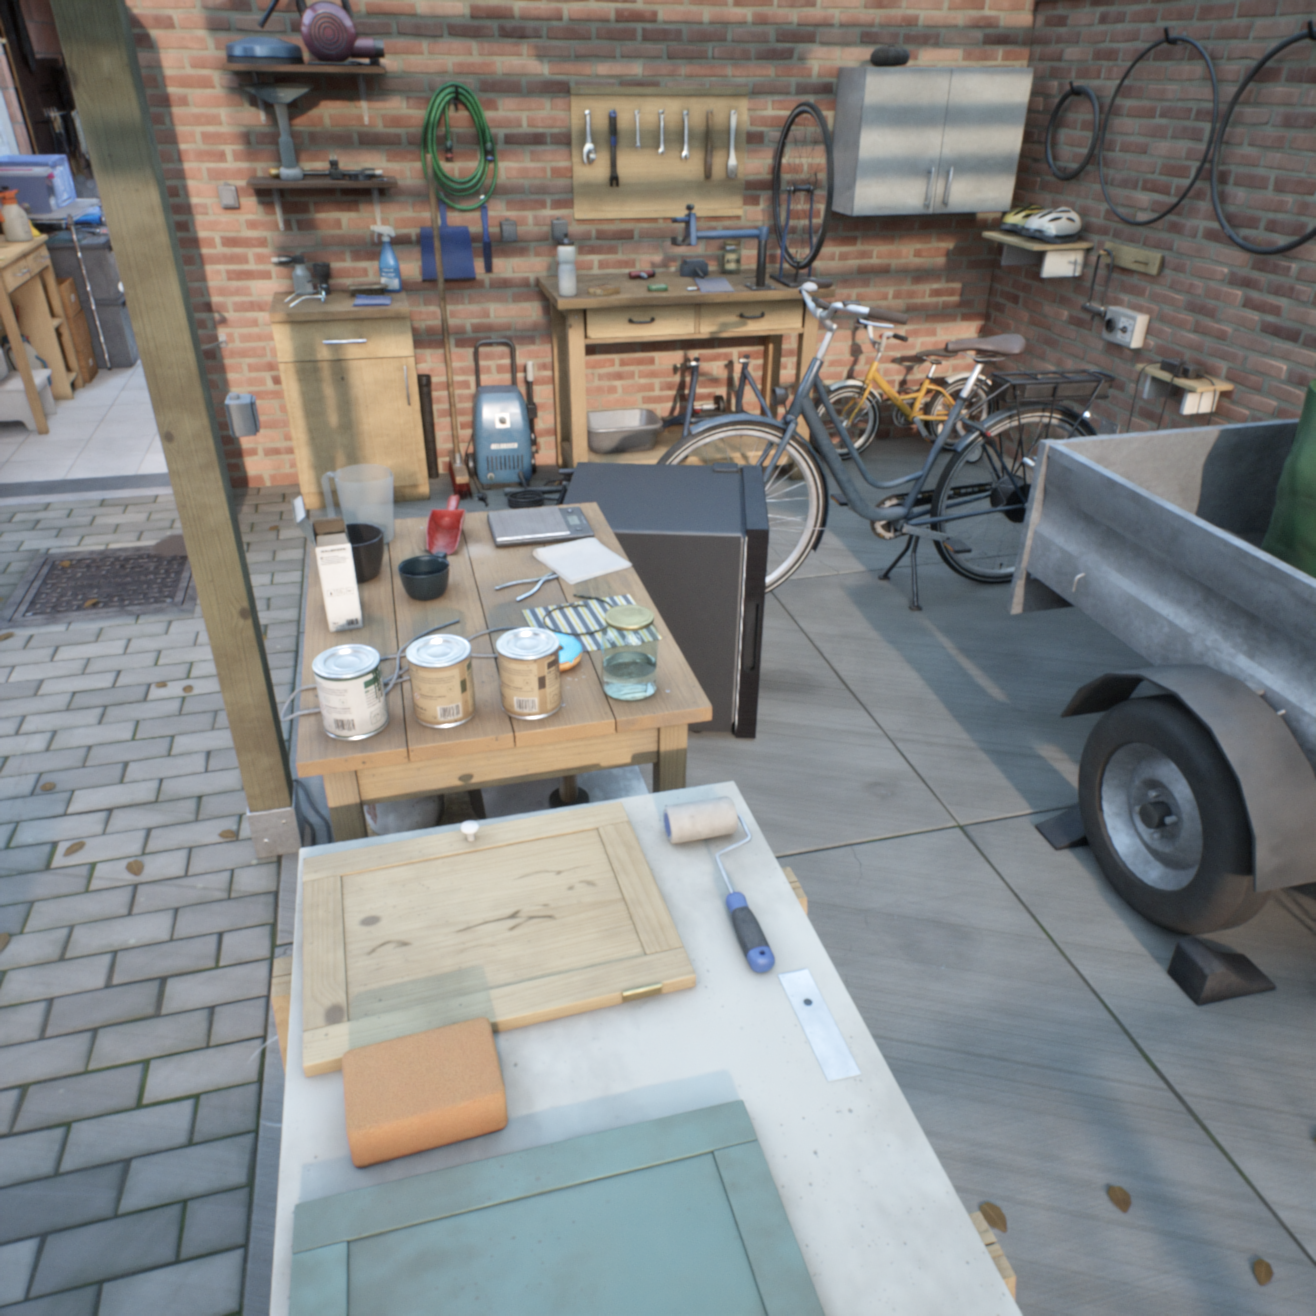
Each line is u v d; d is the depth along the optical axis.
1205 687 2.237
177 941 2.391
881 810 2.832
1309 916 2.504
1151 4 4.142
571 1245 0.987
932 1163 1.082
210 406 2.142
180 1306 1.705
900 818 2.803
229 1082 2.065
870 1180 1.065
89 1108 2.018
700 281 4.716
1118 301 4.497
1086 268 4.675
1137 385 4.193
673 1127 1.091
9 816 2.779
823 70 4.690
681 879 1.450
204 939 2.396
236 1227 1.815
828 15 4.588
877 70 4.462
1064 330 4.865
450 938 1.326
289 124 4.264
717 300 4.504
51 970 2.315
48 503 4.705
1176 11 4.021
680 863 1.479
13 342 5.297
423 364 4.854
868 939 2.415
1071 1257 1.784
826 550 4.350
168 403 2.074
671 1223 1.006
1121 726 2.427
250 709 2.439
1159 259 4.209
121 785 2.897
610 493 3.028
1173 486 3.057
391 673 1.800
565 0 4.306
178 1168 1.910
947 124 4.647
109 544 4.318
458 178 4.520
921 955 2.374
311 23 3.877
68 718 3.190
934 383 5.587
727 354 5.208
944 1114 2.018
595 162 4.608
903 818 2.804
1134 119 4.294
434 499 4.804
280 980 1.330
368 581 2.116
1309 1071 2.121
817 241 4.438
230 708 2.425
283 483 4.950
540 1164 1.054
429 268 4.613
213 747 3.064
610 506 2.940
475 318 4.814
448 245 4.576
